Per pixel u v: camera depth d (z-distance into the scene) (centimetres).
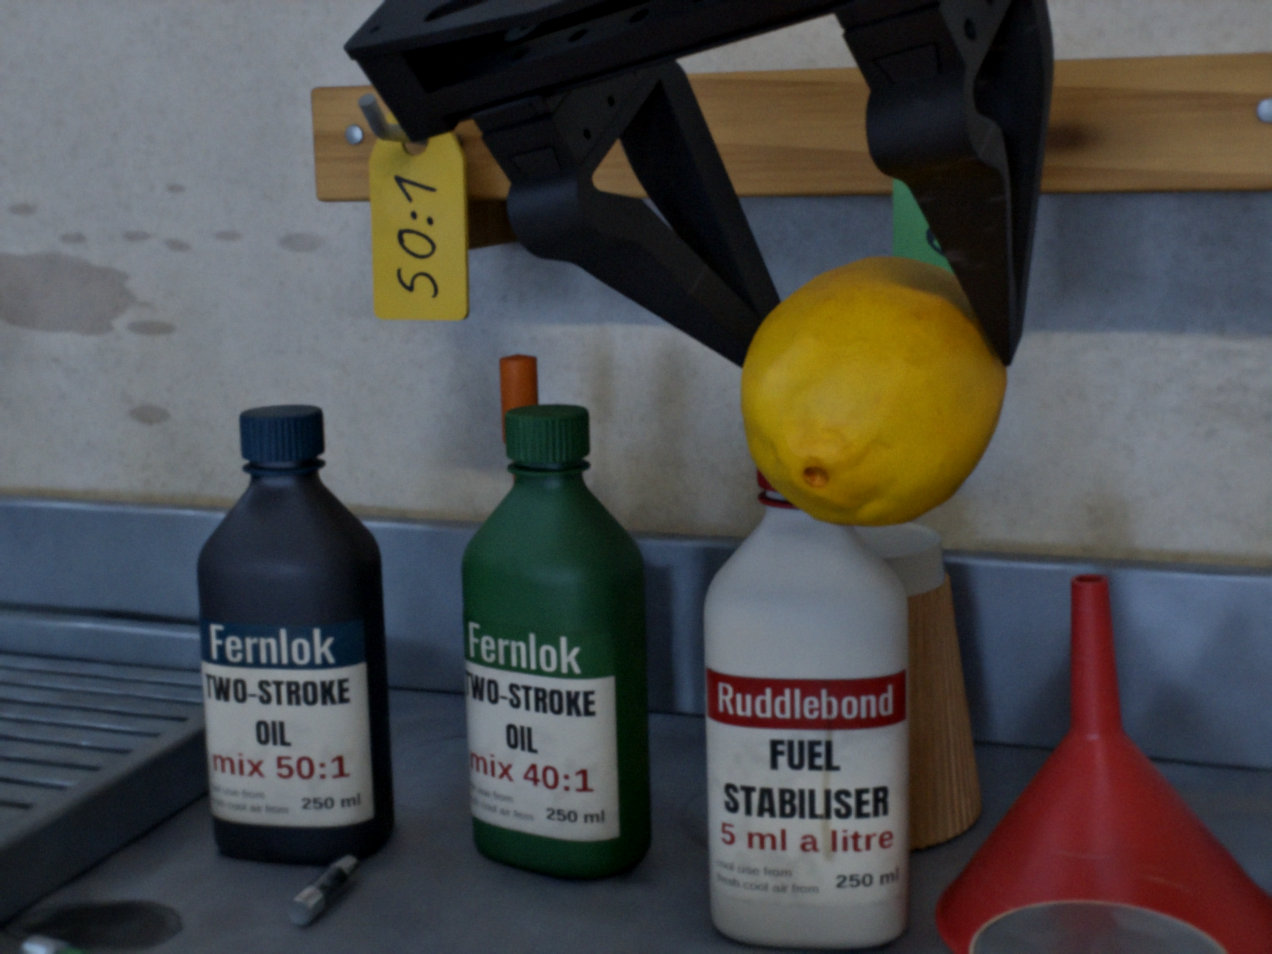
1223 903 54.9
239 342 89.8
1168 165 62.7
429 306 69.3
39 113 92.0
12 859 60.6
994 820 67.2
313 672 63.2
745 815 56.5
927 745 64.8
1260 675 70.9
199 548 87.7
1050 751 74.4
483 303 84.8
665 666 79.9
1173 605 71.7
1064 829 55.7
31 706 80.2
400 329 86.5
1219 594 71.0
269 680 63.5
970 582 74.4
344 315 87.5
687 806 69.4
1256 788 69.8
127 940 58.9
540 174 35.2
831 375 33.2
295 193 87.4
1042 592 73.5
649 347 82.2
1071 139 63.7
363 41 34.9
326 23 85.4
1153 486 75.2
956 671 66.4
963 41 29.5
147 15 88.8
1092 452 75.8
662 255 36.0
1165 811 55.9
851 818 56.0
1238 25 71.3
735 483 81.7
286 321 88.7
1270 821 66.5
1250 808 67.8
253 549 63.2
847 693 55.3
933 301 34.2
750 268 38.1
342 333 87.7
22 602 92.1
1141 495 75.4
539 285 83.6
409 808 69.9
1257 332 72.8
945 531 78.6
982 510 77.9
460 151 68.2
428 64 35.2
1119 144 63.2
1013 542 77.6
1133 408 75.0
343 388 88.1
